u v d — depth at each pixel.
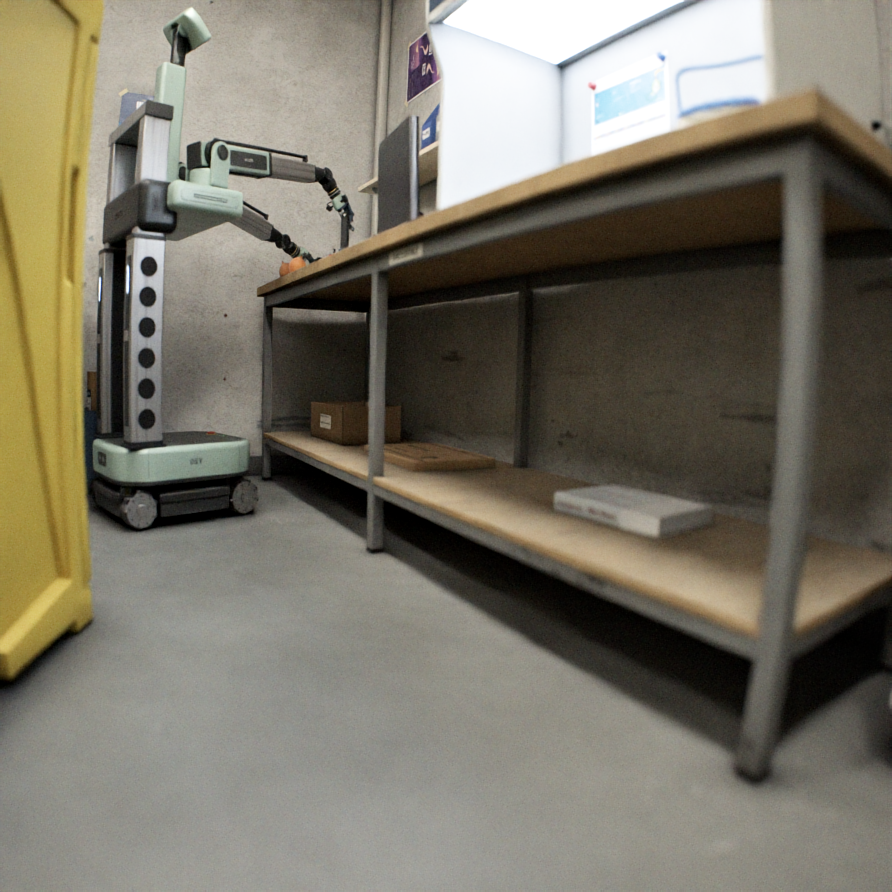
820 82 0.950
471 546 2.075
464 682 1.144
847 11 1.010
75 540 1.200
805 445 0.757
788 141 0.739
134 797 0.735
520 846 0.708
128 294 1.970
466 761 0.892
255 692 1.059
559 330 2.191
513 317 2.420
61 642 1.155
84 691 0.983
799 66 0.908
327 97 3.219
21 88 0.903
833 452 1.338
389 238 1.721
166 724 0.923
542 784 0.836
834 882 0.595
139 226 1.946
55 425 1.140
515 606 1.544
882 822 0.682
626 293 1.908
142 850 0.642
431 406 2.994
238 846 0.676
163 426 2.965
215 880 0.615
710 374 1.648
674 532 1.333
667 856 0.677
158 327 2.040
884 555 1.137
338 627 1.374
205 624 1.332
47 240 1.063
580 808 0.781
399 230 1.667
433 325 2.958
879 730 0.904
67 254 1.159
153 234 1.996
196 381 3.032
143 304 1.990
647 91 1.661
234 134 2.985
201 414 3.061
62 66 1.030
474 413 2.676
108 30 2.578
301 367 3.317
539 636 1.363
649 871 0.654
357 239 3.407
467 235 1.438
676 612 0.945
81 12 1.040
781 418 0.780
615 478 1.977
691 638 1.341
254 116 3.027
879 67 1.099
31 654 1.001
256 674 1.126
